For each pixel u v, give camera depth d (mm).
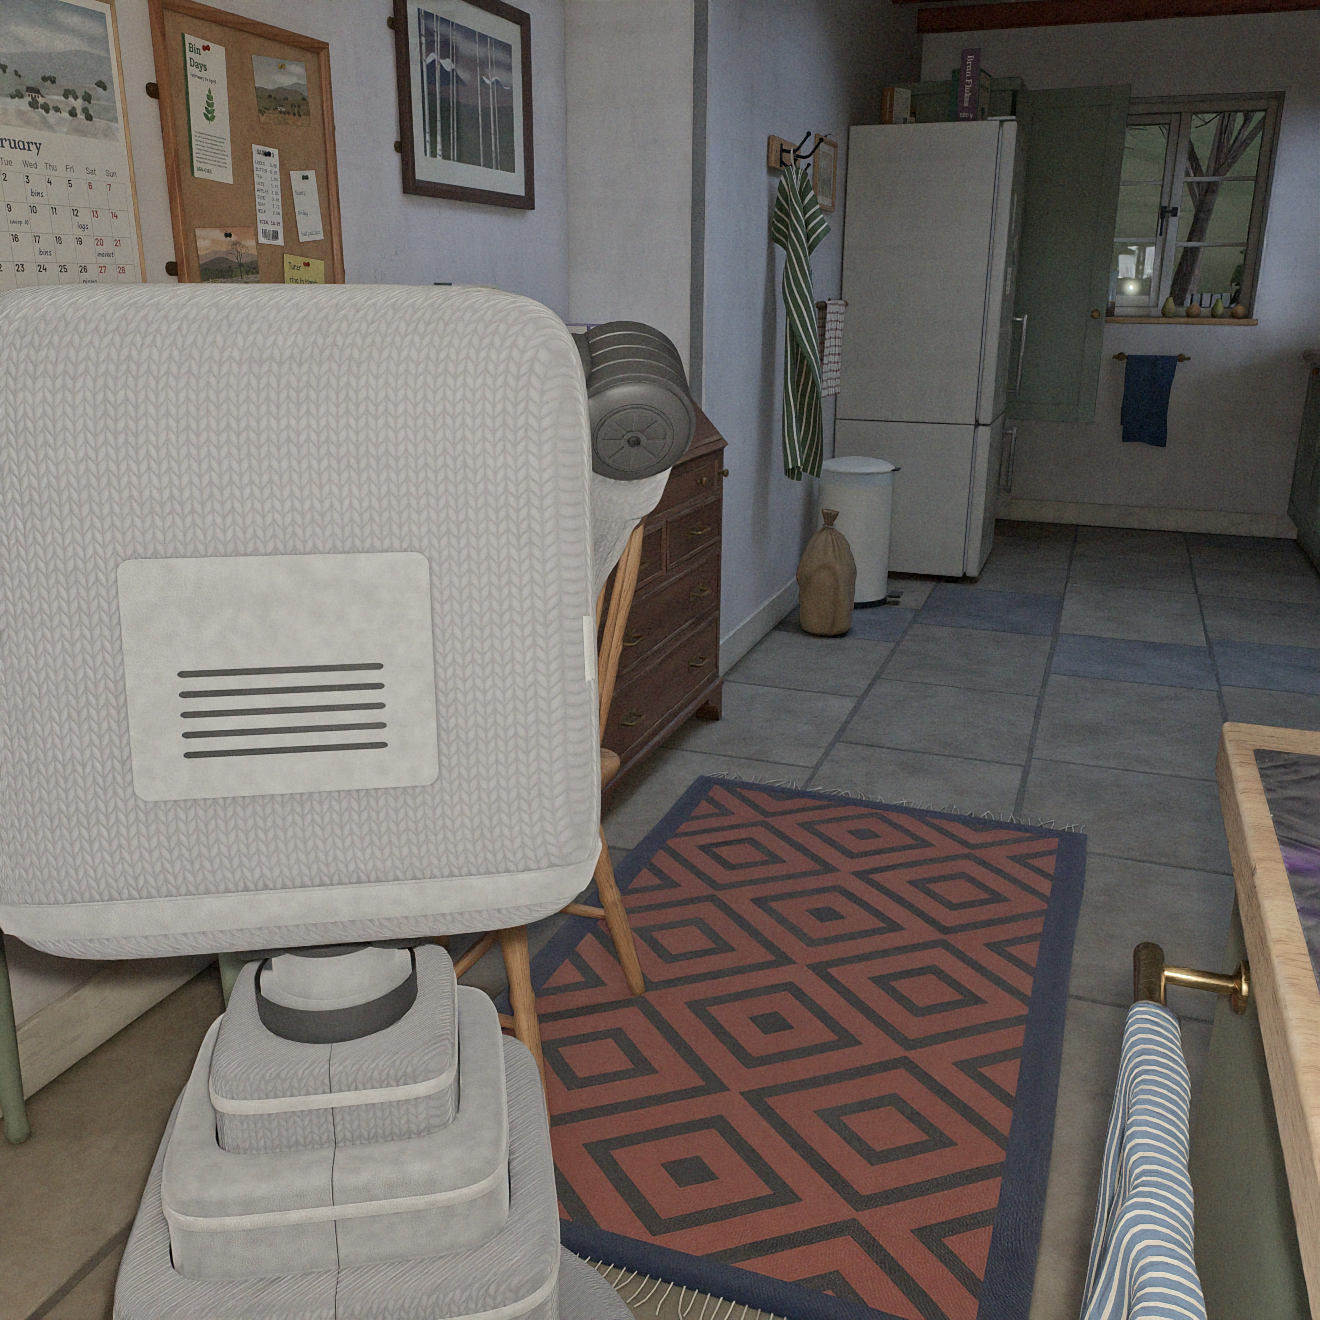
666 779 3034
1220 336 5905
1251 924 576
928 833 2729
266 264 2138
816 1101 1827
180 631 762
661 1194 1638
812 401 4010
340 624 777
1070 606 4718
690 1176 1671
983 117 4910
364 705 786
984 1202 1628
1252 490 6045
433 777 800
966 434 4861
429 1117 954
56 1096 1835
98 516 748
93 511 747
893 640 4246
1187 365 5991
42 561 747
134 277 1862
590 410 934
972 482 4917
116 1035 1985
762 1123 1778
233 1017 982
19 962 1807
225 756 775
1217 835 2743
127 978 1997
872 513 4558
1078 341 5199
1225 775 740
